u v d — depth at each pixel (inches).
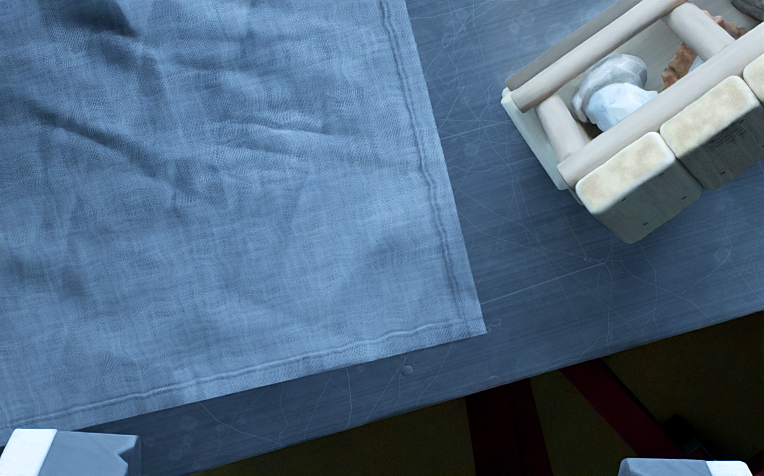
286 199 25.88
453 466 69.81
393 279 26.38
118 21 24.83
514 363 26.96
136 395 27.04
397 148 25.61
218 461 27.53
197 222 25.99
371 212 25.97
